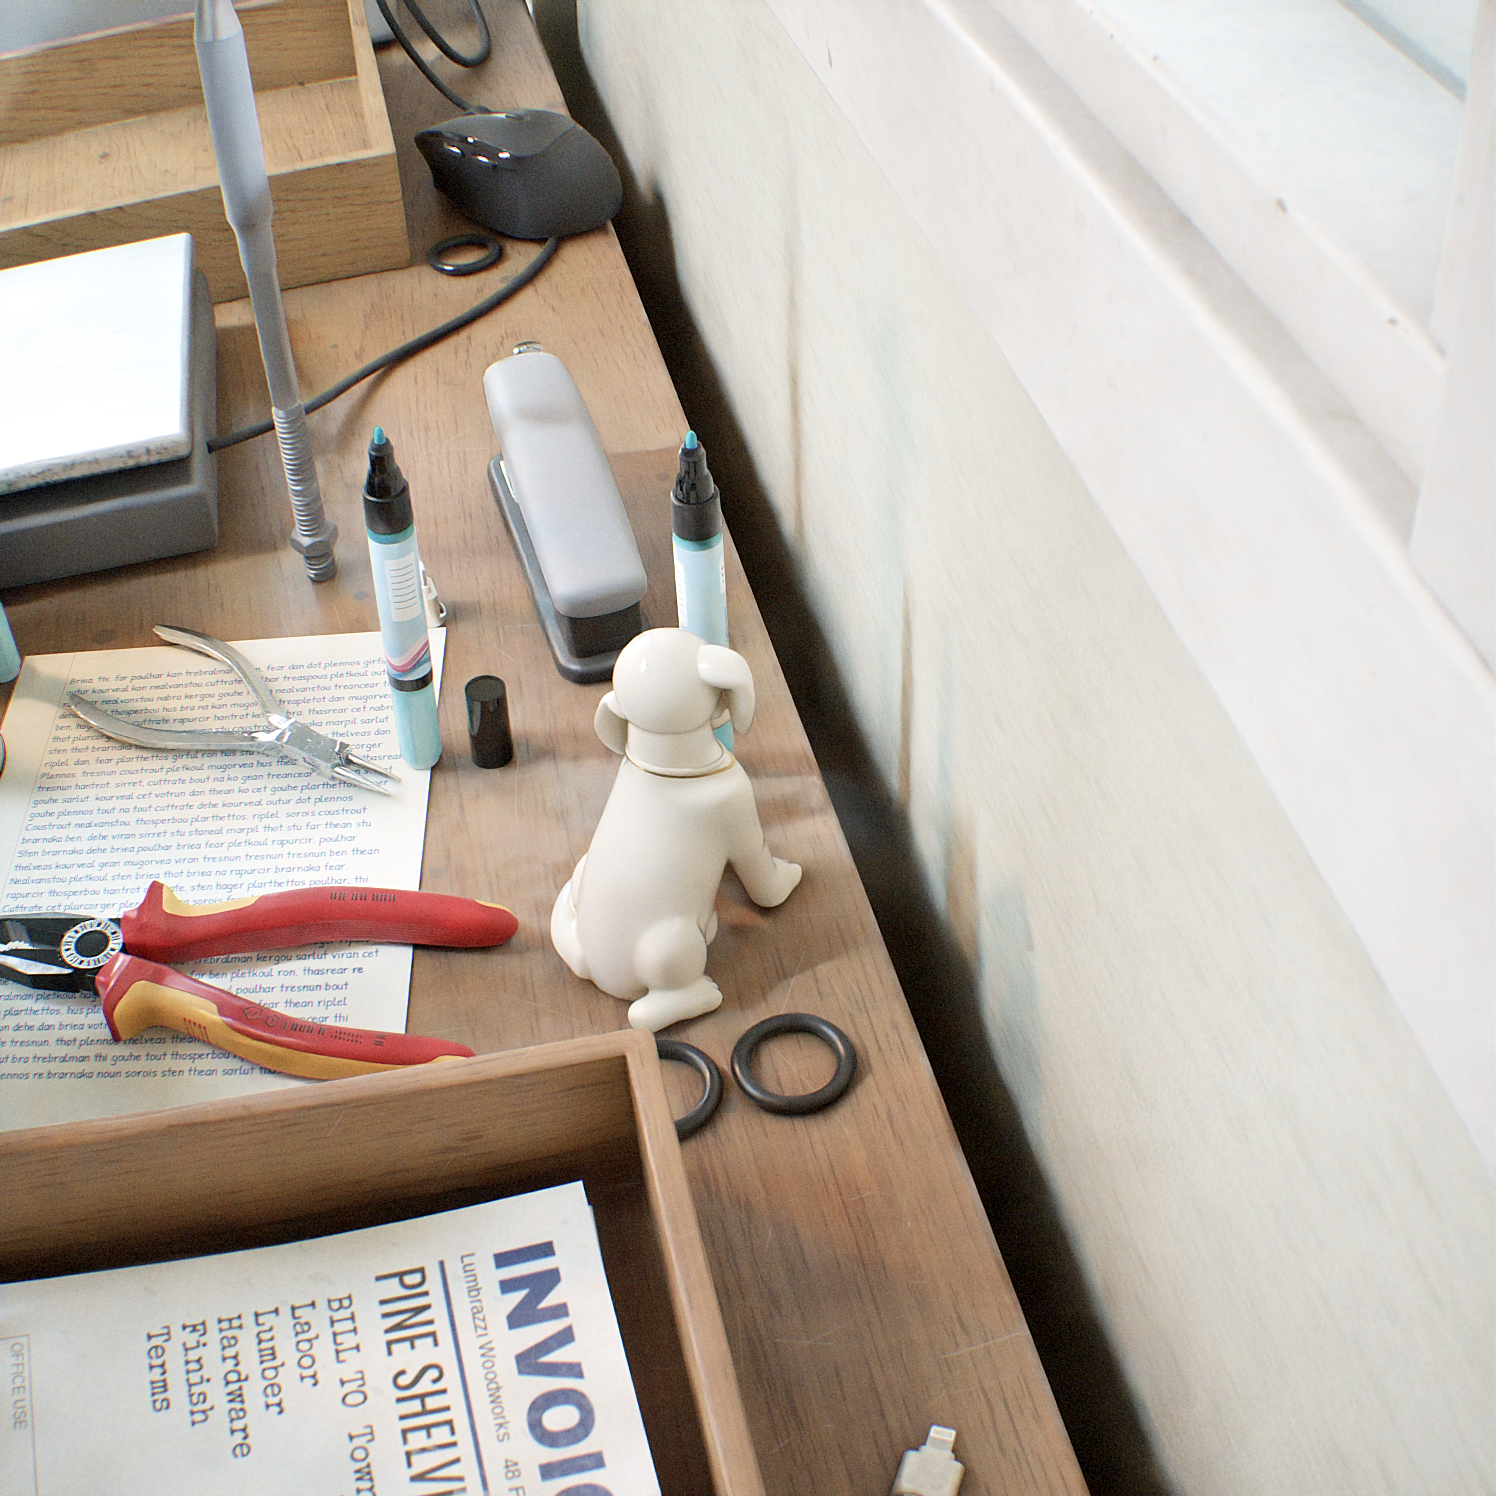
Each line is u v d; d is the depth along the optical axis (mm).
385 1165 512
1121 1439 548
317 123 1065
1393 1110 334
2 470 721
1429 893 272
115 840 653
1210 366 316
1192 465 332
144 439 730
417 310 909
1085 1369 577
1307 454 288
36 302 819
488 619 735
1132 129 356
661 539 768
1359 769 289
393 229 925
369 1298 494
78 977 590
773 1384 498
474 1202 531
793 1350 505
